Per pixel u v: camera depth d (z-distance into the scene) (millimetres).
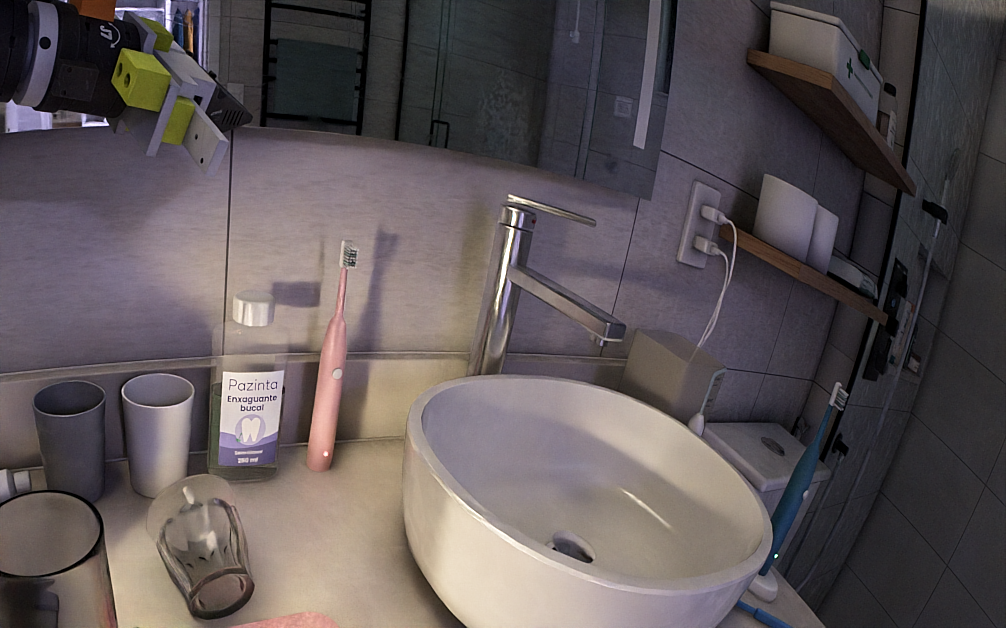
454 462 598
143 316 616
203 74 303
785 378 865
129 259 579
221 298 620
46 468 596
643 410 564
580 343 731
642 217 630
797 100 491
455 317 679
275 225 584
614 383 756
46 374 618
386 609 510
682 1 447
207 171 286
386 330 674
